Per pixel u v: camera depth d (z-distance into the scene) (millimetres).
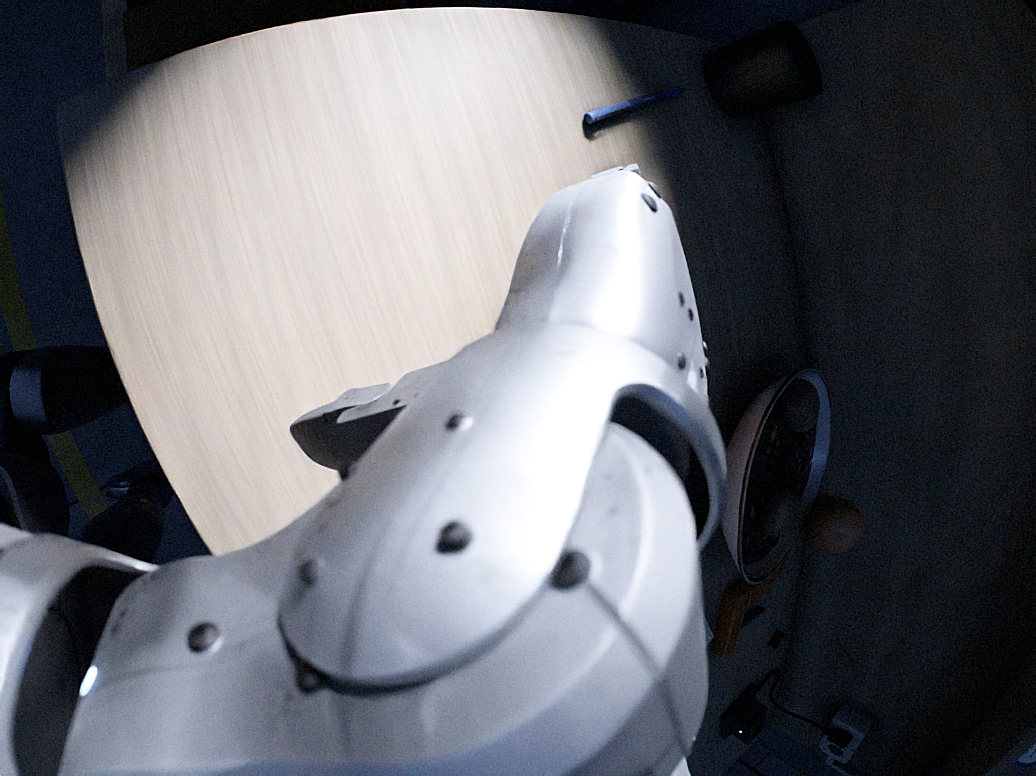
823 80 296
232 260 190
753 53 273
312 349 217
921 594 381
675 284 84
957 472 316
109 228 153
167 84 150
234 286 192
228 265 189
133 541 406
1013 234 194
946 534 339
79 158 135
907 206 286
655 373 58
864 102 271
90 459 769
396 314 236
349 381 229
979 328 258
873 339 380
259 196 190
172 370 182
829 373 450
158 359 178
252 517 211
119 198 153
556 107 262
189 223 175
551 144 265
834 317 418
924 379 334
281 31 173
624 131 292
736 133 360
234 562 52
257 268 197
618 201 87
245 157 182
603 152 285
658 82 303
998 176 186
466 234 248
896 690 427
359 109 205
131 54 462
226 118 172
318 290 214
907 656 407
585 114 268
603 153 285
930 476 352
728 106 336
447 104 228
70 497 743
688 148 327
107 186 148
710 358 369
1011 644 242
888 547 426
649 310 75
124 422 811
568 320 74
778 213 409
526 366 55
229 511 205
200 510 196
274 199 194
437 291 245
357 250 220
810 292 435
